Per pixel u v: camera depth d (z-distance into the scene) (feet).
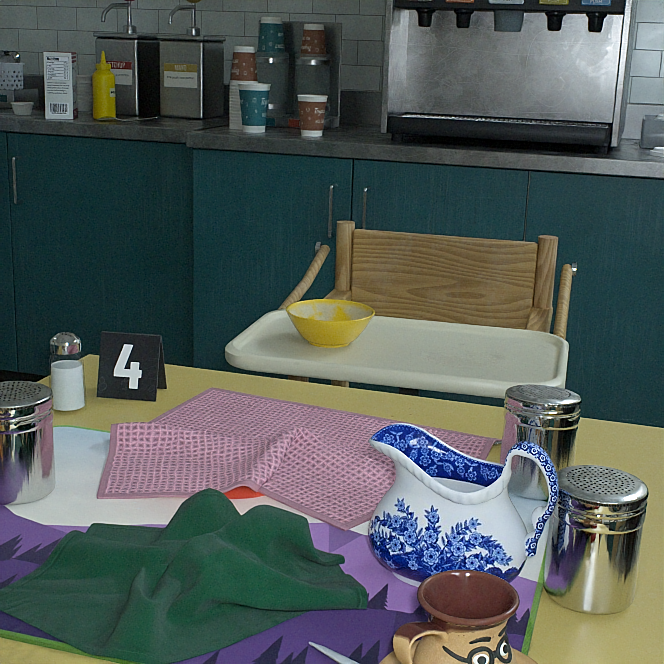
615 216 8.308
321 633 2.393
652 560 2.818
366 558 2.748
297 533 2.638
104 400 3.900
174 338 10.116
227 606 2.462
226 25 10.951
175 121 10.248
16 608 2.447
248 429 3.635
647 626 2.493
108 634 2.337
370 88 10.668
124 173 9.841
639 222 8.265
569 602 2.537
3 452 2.923
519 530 2.532
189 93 10.520
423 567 2.521
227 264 9.399
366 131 9.853
